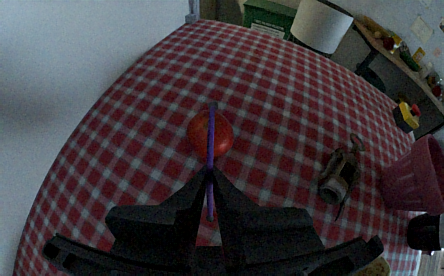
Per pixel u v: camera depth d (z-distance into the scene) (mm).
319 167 211
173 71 302
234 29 403
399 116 251
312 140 233
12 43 72
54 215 161
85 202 178
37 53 116
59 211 165
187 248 64
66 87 189
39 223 148
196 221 84
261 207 61
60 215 163
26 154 144
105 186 192
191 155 219
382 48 394
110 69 267
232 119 248
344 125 250
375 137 239
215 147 172
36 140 160
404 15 317
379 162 211
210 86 281
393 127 256
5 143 103
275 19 705
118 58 273
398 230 141
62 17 123
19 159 131
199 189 87
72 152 214
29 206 153
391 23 430
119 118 247
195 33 385
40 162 174
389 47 373
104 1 170
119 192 190
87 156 212
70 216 165
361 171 205
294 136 236
